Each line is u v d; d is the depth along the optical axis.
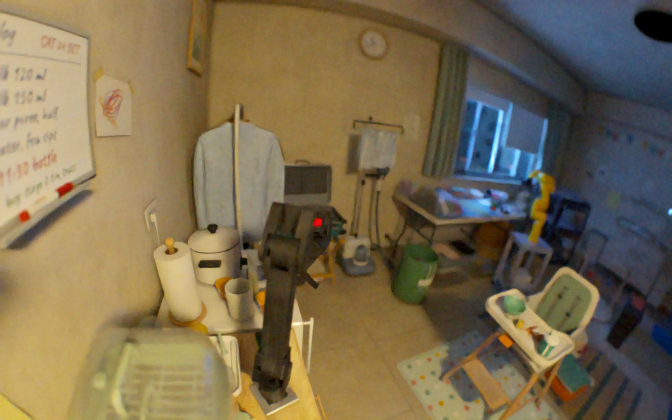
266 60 1.894
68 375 0.253
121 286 0.530
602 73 1.822
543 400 1.119
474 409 1.185
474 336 1.772
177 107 1.064
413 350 1.675
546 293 1.130
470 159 3.013
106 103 0.433
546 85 2.422
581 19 1.114
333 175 2.521
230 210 1.496
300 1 1.639
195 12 1.020
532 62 2.215
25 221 0.194
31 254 0.224
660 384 0.699
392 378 1.458
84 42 0.279
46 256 0.261
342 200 2.666
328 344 1.711
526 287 2.137
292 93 2.081
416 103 2.417
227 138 1.315
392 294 2.270
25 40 0.135
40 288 0.236
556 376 1.190
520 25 1.857
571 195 2.561
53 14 0.173
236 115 1.189
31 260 0.223
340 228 2.147
